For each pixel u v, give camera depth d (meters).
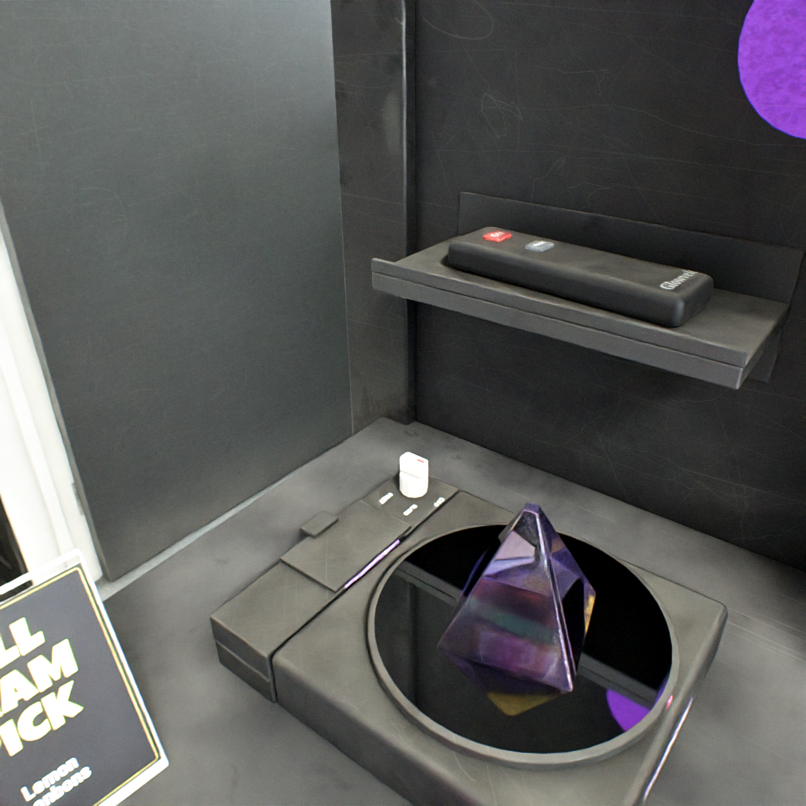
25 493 1.543
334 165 1.898
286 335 1.959
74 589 0.294
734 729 0.347
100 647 0.304
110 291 1.507
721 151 0.378
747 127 0.366
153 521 1.796
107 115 1.383
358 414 0.633
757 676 0.375
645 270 0.377
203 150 1.575
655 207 0.412
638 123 0.399
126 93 1.398
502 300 0.385
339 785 0.325
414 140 0.493
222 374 1.823
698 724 0.350
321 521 0.420
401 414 0.598
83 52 1.310
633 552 0.461
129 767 0.319
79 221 1.407
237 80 1.585
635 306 0.361
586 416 0.501
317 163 1.849
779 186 0.368
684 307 0.348
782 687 0.368
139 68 1.402
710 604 0.365
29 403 1.489
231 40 1.541
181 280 1.638
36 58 1.250
